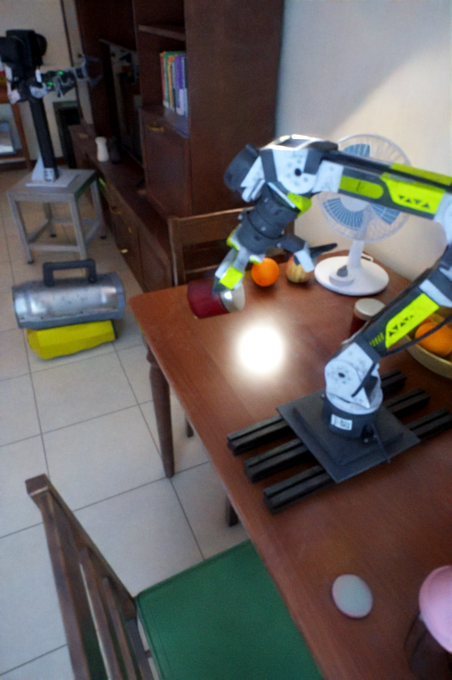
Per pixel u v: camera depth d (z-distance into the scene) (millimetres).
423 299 590
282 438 843
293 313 1172
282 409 852
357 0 1261
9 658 1205
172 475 1653
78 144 3371
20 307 1959
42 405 1937
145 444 1778
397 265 1375
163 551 1440
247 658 817
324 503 737
